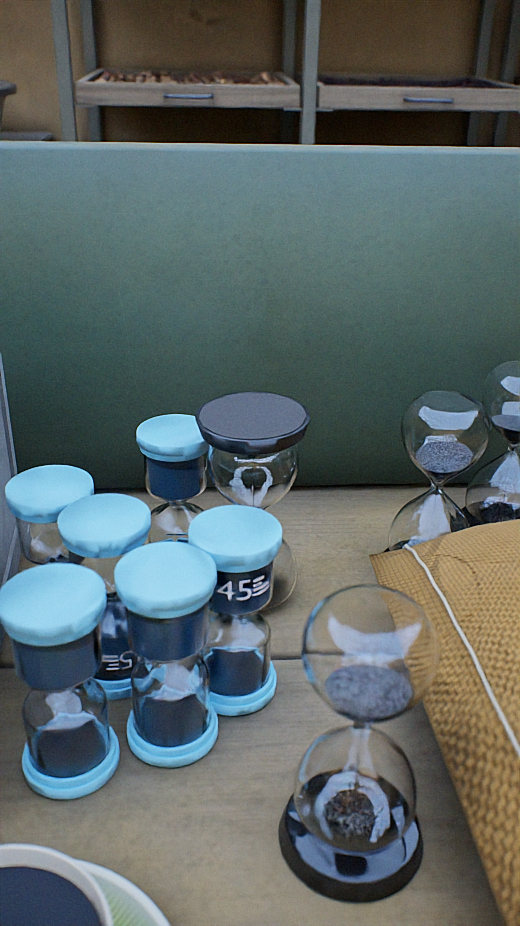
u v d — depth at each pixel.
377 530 0.739
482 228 0.687
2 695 0.552
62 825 0.465
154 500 0.776
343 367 0.737
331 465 0.783
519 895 0.366
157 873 0.440
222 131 2.341
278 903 0.427
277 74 2.162
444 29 2.257
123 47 2.225
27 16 2.176
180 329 0.710
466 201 0.675
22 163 0.639
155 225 0.668
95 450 0.759
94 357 0.717
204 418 0.572
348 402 0.754
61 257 0.675
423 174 0.663
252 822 0.469
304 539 0.724
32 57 2.222
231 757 0.510
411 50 2.276
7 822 0.466
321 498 0.786
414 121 2.363
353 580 0.672
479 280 0.708
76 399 0.734
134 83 1.786
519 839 0.379
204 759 0.508
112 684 0.546
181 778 0.495
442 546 0.561
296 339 0.722
